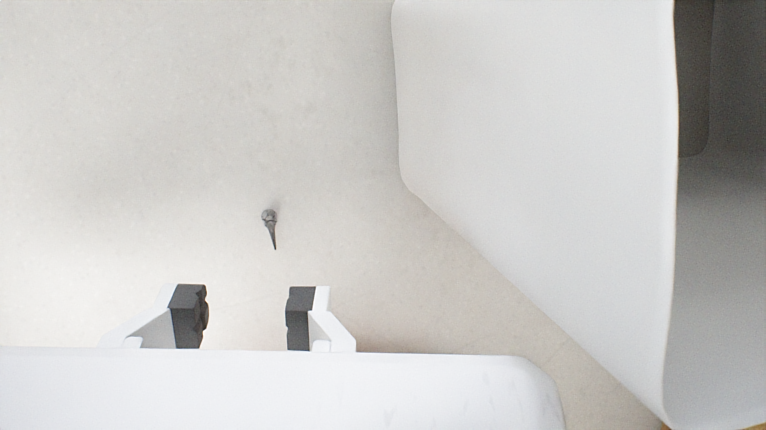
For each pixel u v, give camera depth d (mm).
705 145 374
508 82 198
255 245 341
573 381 389
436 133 277
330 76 331
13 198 316
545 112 176
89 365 218
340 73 331
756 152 342
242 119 327
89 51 309
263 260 343
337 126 336
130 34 311
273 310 349
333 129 336
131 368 217
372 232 350
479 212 231
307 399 207
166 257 334
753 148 344
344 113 335
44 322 330
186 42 316
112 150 320
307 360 221
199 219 333
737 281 208
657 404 137
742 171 341
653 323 136
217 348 348
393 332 364
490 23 203
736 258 226
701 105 369
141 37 312
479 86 222
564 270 172
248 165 332
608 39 141
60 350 224
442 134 269
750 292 200
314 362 220
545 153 179
